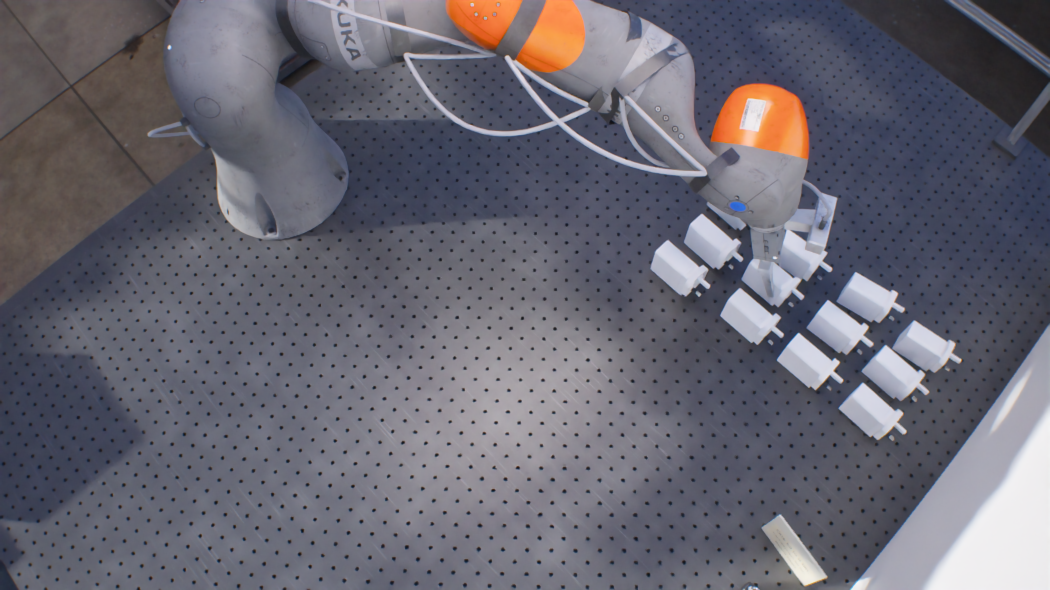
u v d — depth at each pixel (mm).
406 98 1571
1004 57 2812
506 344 1350
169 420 1286
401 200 1470
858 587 1146
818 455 1269
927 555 969
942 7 2913
